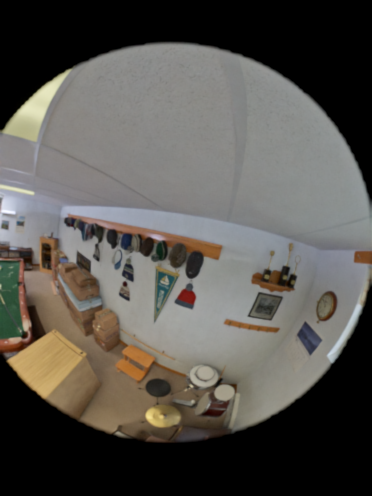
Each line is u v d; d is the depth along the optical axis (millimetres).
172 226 1197
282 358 378
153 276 1259
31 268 1917
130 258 1401
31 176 357
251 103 57
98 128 171
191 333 1042
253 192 364
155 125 179
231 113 101
